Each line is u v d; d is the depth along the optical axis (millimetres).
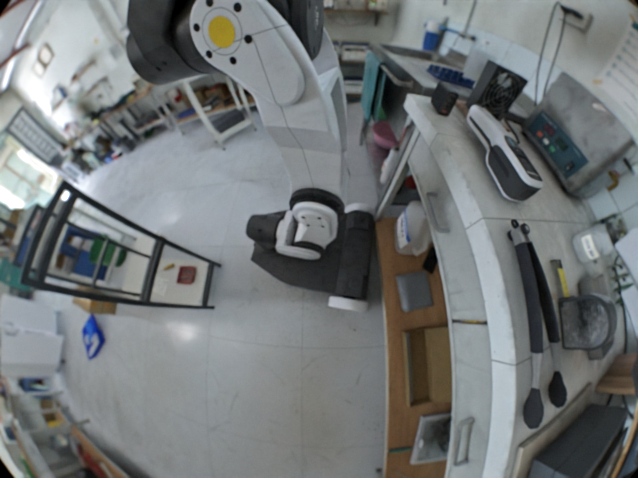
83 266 761
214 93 1630
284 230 698
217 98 1601
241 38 92
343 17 995
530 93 299
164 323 838
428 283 694
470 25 396
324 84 174
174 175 1417
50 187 1817
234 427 597
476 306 223
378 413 629
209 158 1467
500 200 197
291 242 794
